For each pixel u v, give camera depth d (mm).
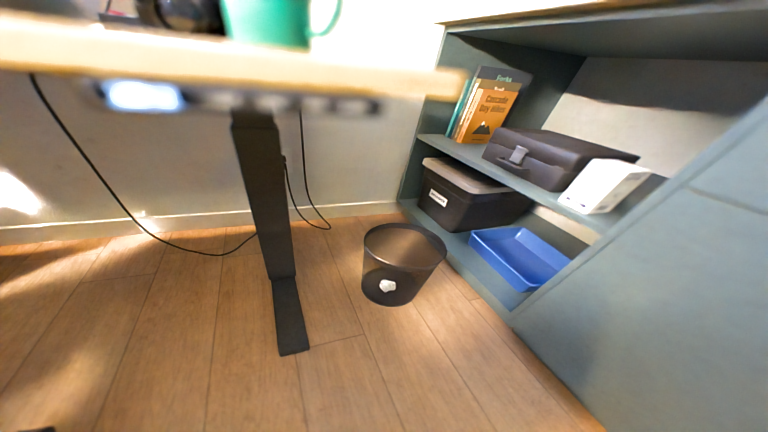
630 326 433
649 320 409
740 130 316
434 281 909
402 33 746
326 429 517
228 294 772
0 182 726
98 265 817
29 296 700
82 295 719
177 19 347
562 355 553
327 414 538
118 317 675
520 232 989
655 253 390
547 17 494
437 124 966
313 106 173
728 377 343
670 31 441
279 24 243
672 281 378
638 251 408
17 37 129
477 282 793
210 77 163
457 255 884
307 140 899
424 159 1006
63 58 139
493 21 602
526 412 580
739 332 328
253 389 564
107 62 145
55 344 602
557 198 560
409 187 1167
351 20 690
